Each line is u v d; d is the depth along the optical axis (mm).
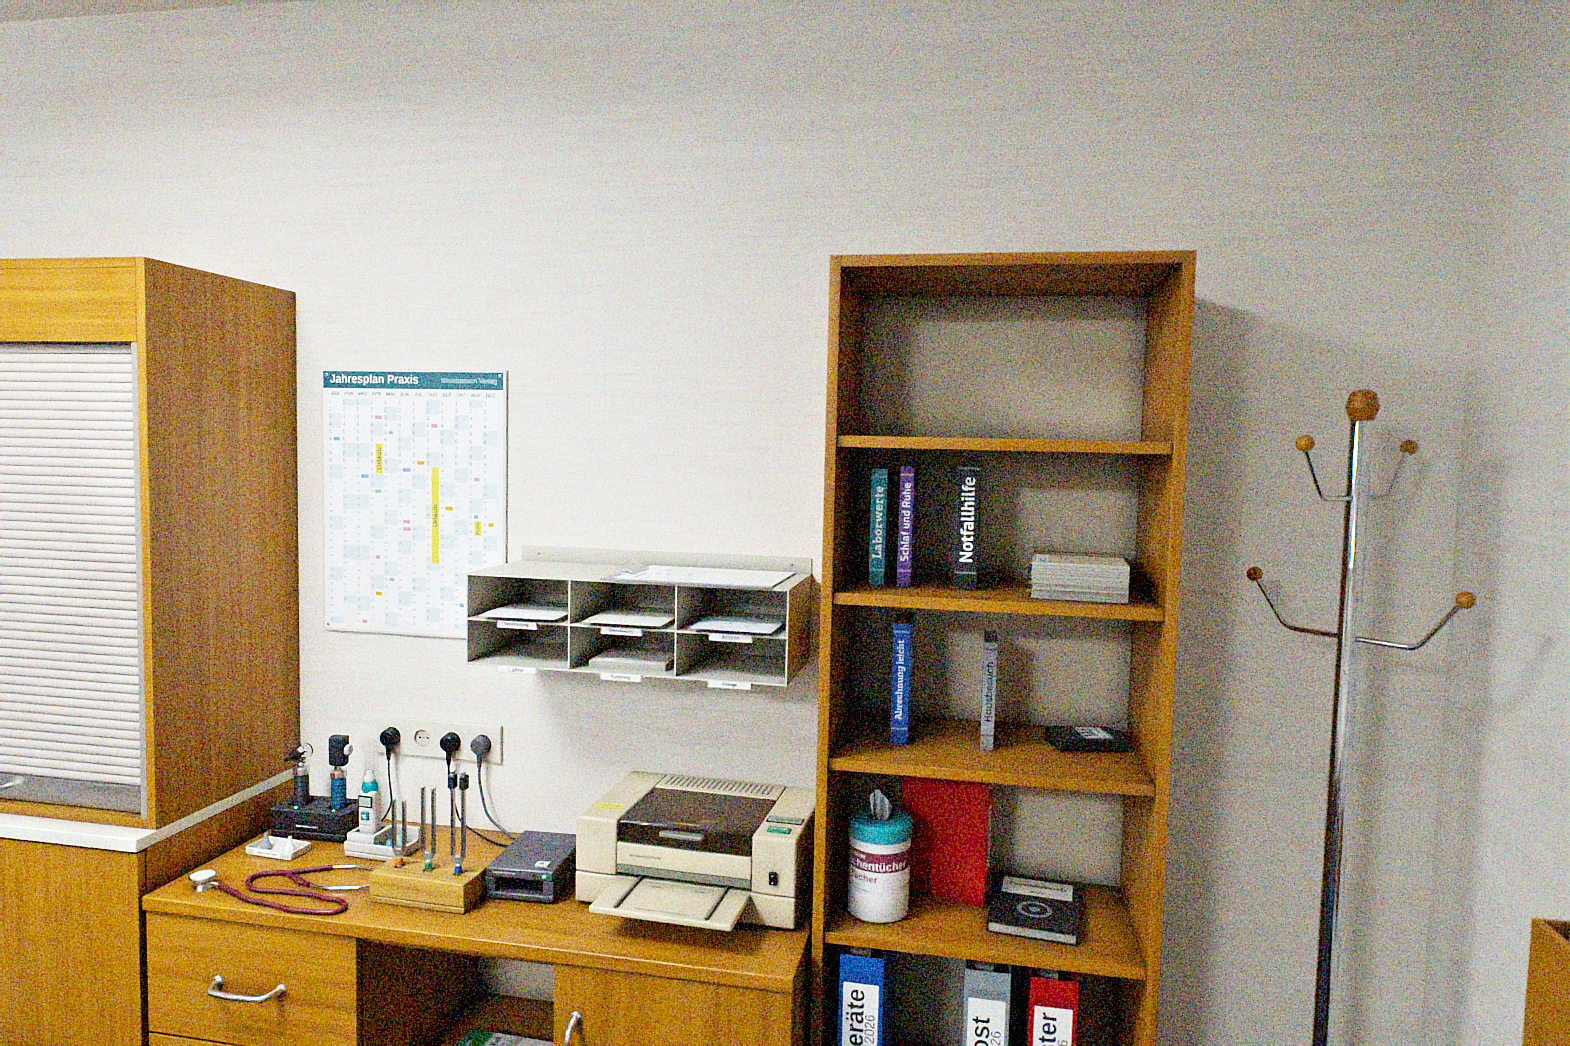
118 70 2200
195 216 2187
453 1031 2011
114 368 1810
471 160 2056
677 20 1956
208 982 1785
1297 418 1787
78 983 1837
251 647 2057
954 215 1879
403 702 2165
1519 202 1580
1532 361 1526
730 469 1993
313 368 2155
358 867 1923
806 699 1993
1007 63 1844
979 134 1861
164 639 1835
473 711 2134
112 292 1776
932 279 1697
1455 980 1694
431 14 2053
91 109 2220
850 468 1808
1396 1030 1821
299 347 2158
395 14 2068
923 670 1932
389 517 2134
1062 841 1902
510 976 2144
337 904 1781
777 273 1950
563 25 2001
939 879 1821
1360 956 1824
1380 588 1779
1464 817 1683
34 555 1869
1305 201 1763
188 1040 1801
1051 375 1852
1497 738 1587
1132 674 1830
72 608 1862
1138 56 1800
